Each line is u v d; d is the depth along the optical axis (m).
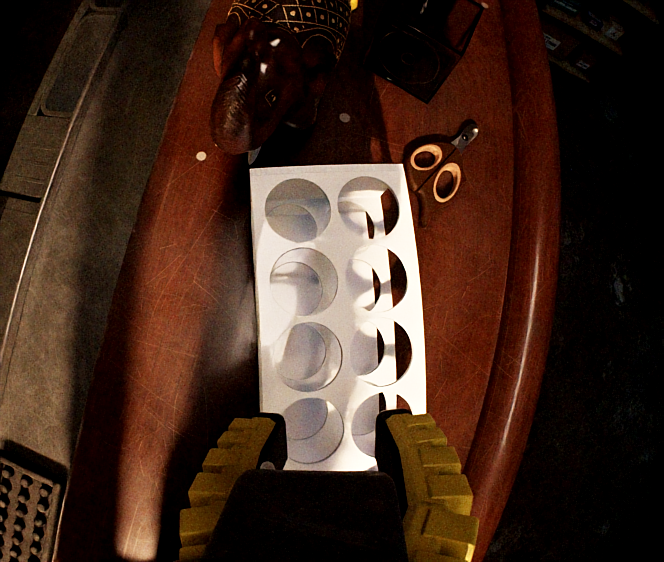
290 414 0.277
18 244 0.630
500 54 0.289
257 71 0.176
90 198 0.353
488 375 0.262
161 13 0.371
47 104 0.668
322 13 0.189
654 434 0.994
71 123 0.348
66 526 0.295
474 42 0.294
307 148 0.305
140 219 0.317
